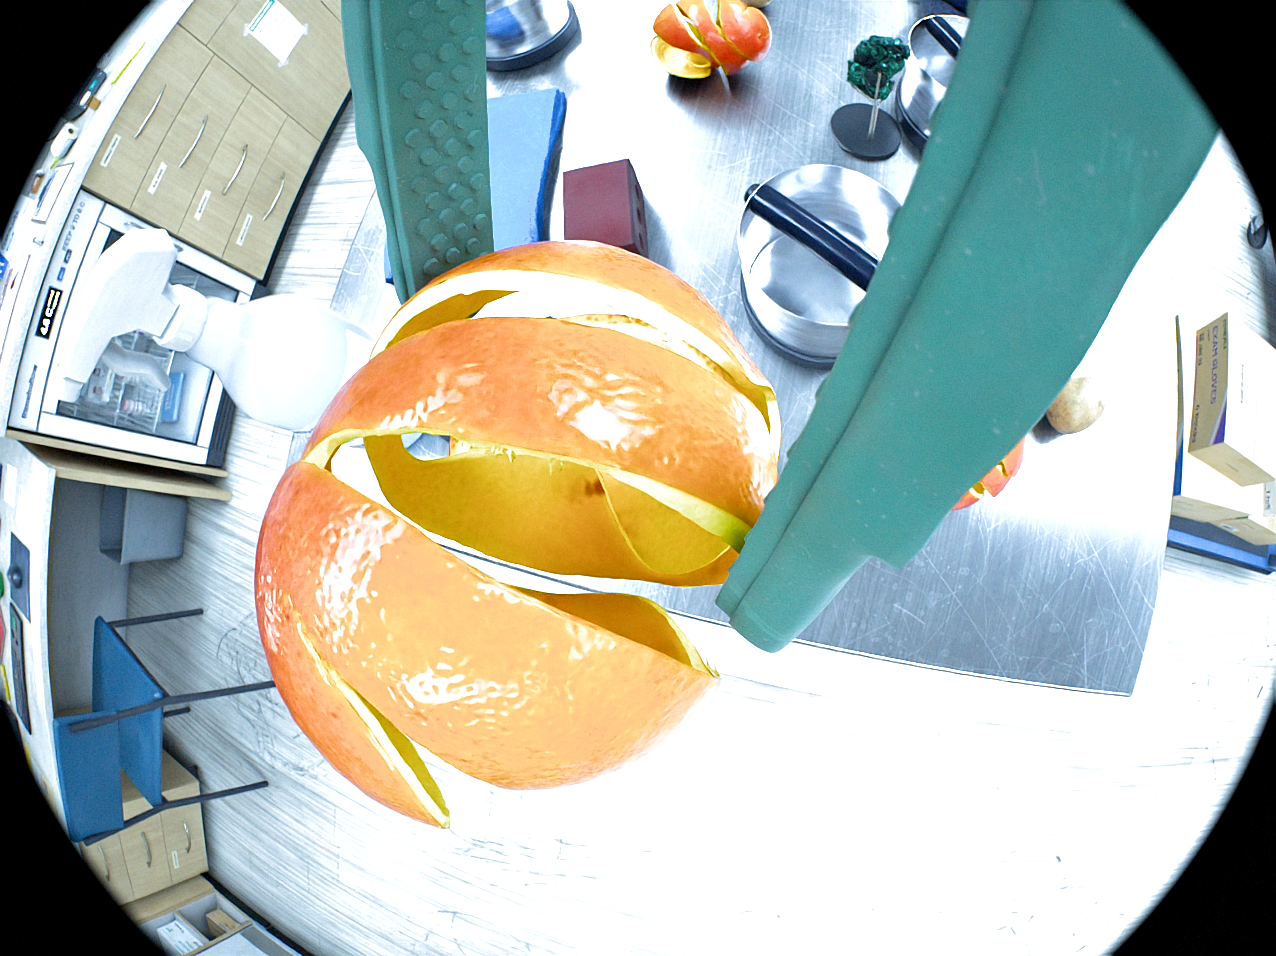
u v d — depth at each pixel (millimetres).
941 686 1168
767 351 423
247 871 1481
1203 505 782
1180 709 992
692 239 443
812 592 64
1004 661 363
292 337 311
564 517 133
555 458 68
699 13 383
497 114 472
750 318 409
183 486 1398
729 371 87
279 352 306
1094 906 951
